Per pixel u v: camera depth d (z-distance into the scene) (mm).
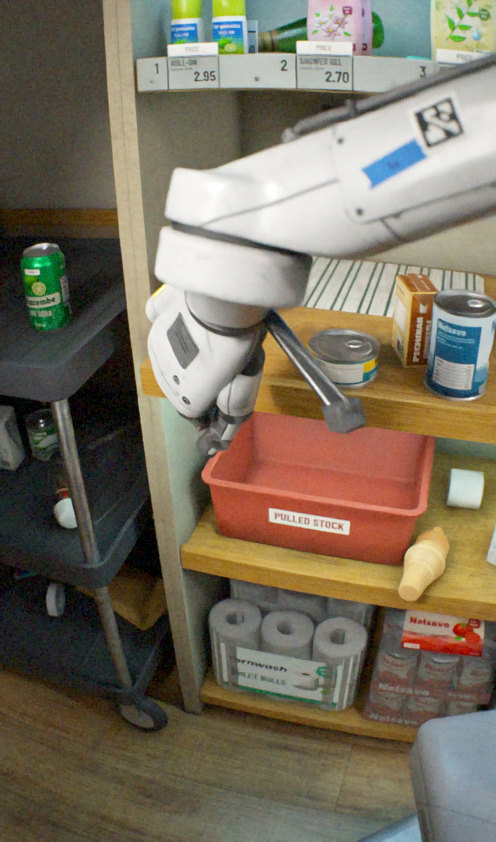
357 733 1249
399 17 933
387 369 832
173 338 519
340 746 1292
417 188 279
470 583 1019
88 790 1201
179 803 1182
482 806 430
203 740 1321
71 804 1168
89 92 1177
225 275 338
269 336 920
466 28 623
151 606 1382
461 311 721
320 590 1054
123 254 847
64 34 1124
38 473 1259
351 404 391
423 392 783
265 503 1066
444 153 268
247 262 336
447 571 1047
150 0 713
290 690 1264
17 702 1394
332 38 677
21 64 1179
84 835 1105
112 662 1285
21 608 1408
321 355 789
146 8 709
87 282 1139
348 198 299
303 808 1164
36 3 1101
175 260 348
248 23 744
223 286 340
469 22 618
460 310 723
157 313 555
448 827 421
